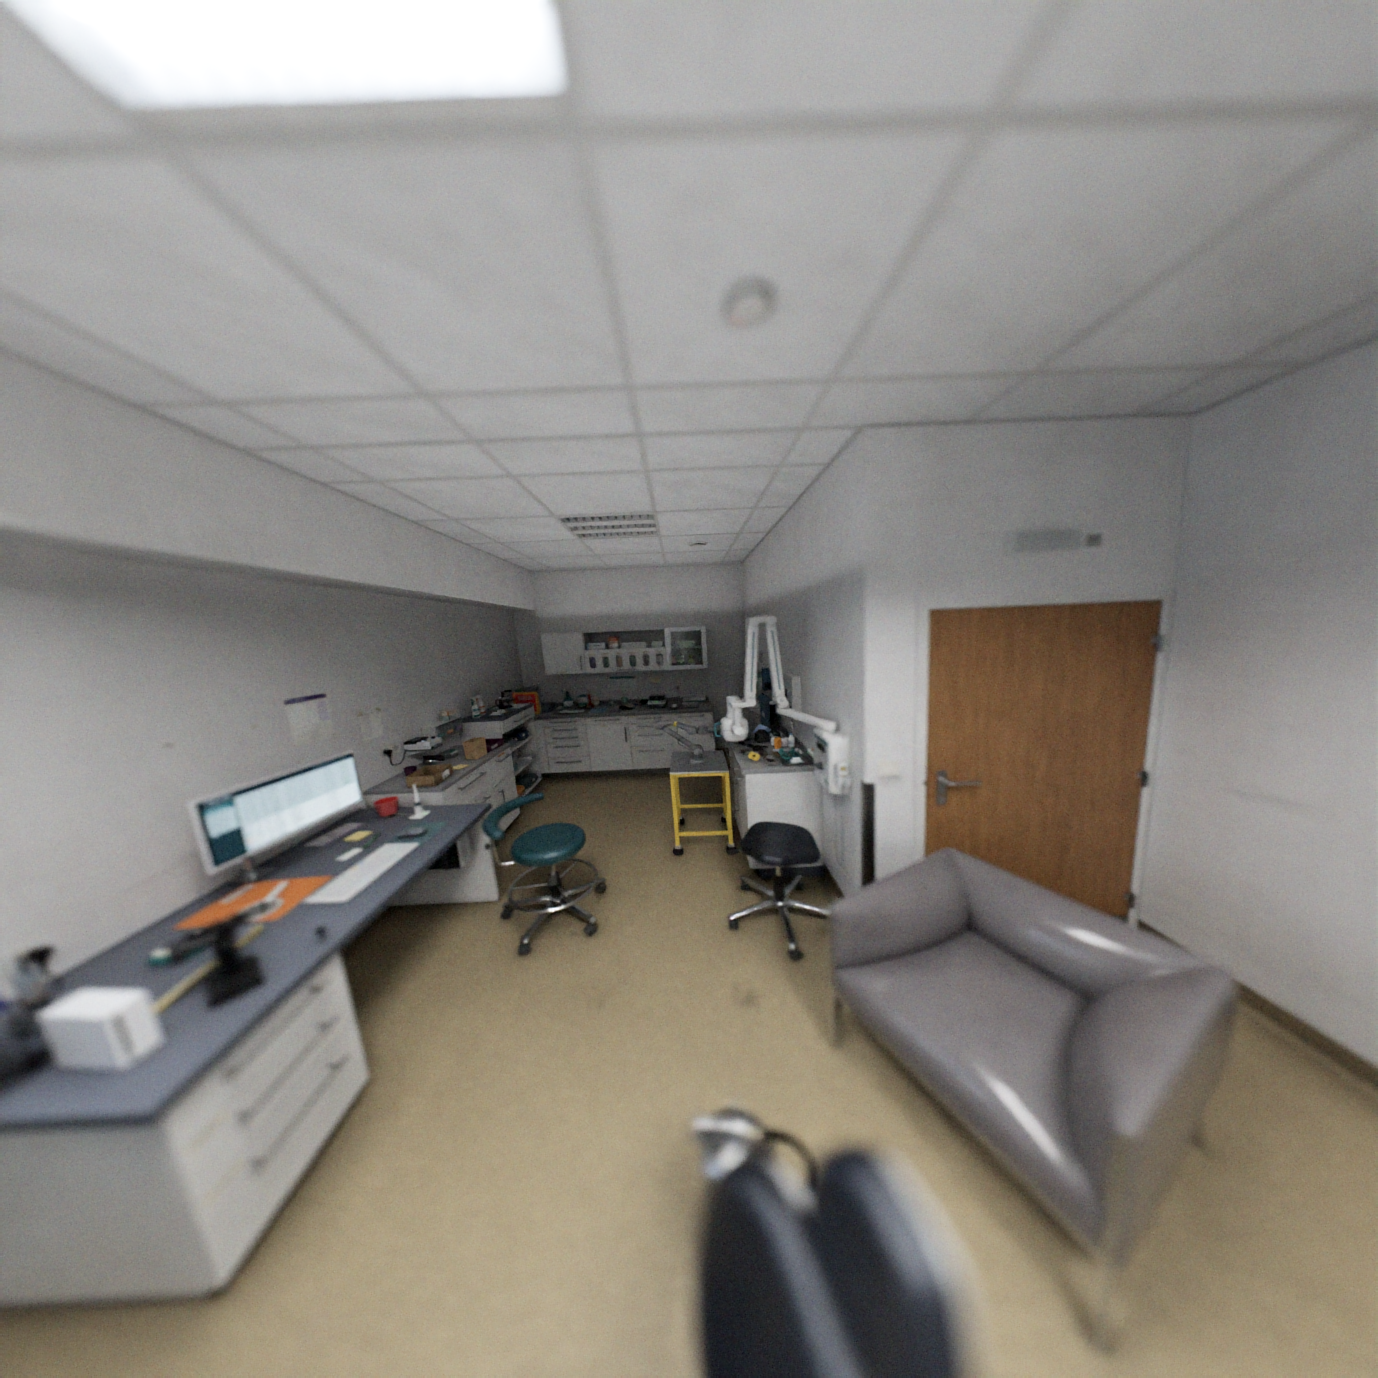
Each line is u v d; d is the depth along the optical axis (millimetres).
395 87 520
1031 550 1473
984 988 1146
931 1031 1064
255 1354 812
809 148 602
